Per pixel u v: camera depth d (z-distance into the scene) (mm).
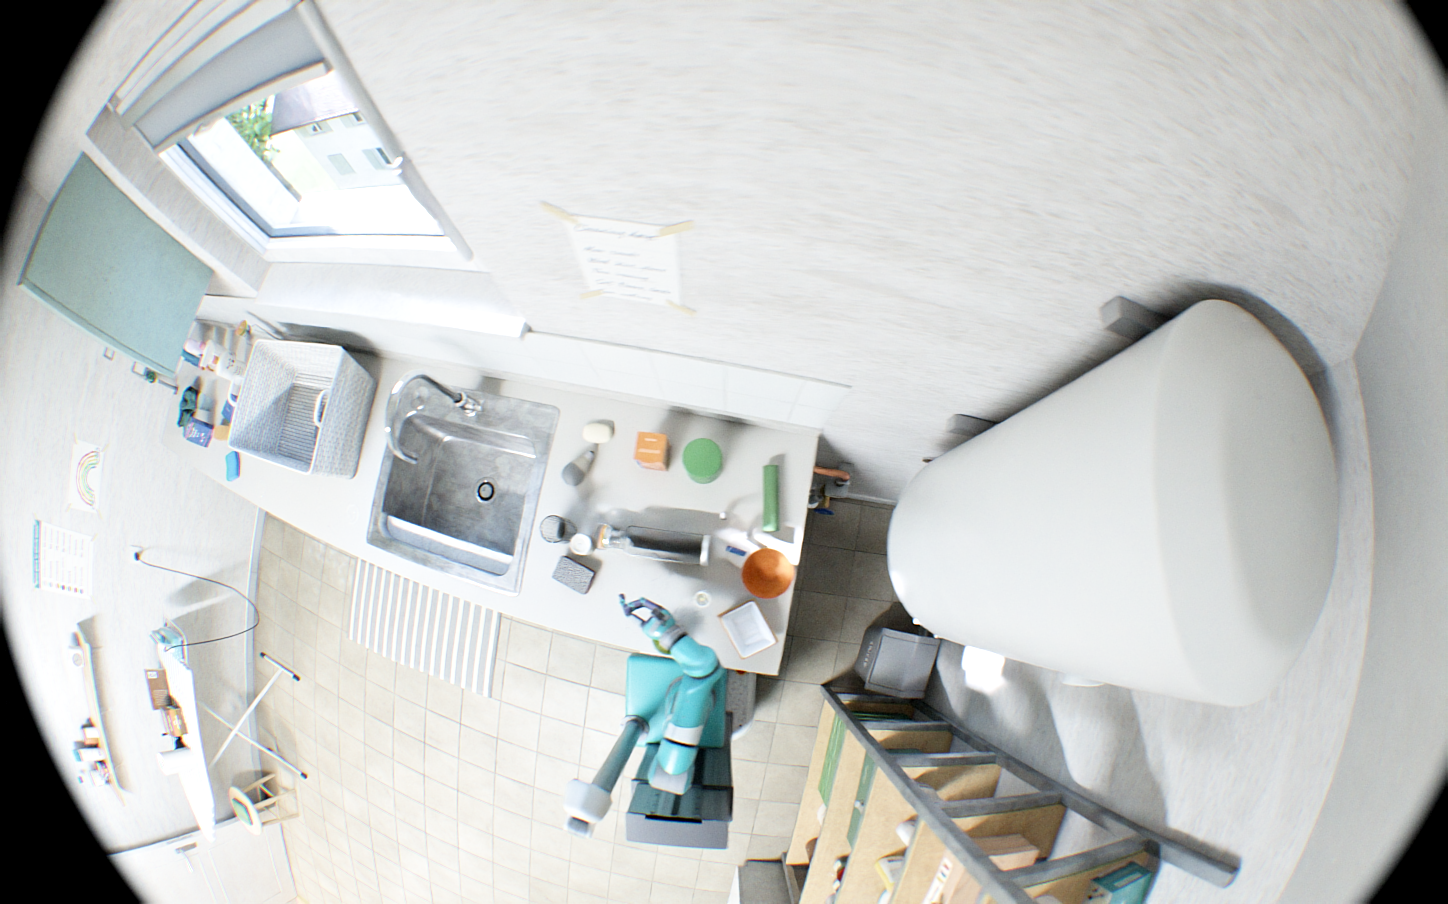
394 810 1588
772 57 323
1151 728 659
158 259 533
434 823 1605
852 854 1036
